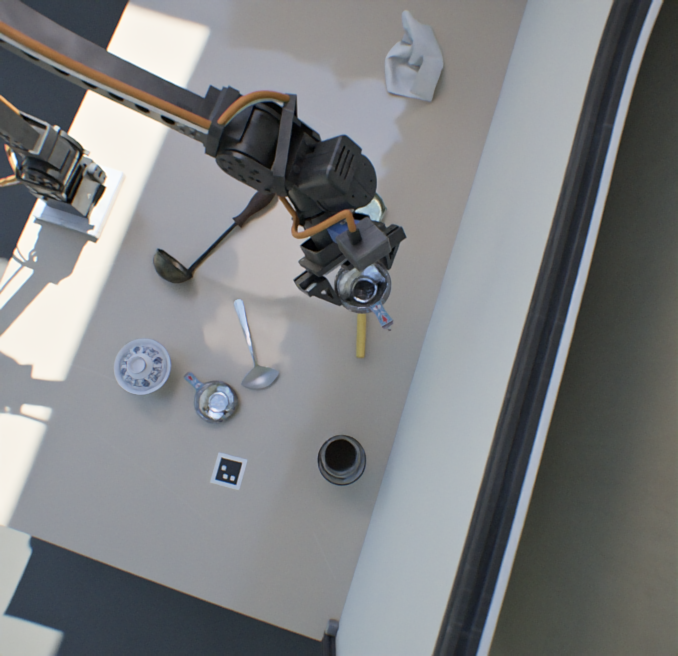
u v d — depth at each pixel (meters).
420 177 0.990
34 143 0.752
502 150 0.773
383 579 0.618
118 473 0.893
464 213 0.965
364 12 1.049
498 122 0.911
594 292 0.658
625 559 0.429
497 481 0.307
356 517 0.885
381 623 0.552
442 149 1.000
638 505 0.435
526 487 0.306
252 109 0.507
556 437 0.634
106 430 0.905
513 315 0.440
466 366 0.548
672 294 0.484
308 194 0.536
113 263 0.956
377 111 1.012
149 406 0.913
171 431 0.906
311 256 0.612
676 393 0.432
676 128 0.579
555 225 0.347
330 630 0.838
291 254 0.962
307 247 0.643
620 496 0.464
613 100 0.349
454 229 0.973
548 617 0.517
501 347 0.444
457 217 0.977
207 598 0.861
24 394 0.914
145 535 0.877
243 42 1.035
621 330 0.559
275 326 0.939
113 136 0.998
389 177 0.989
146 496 0.888
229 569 0.869
